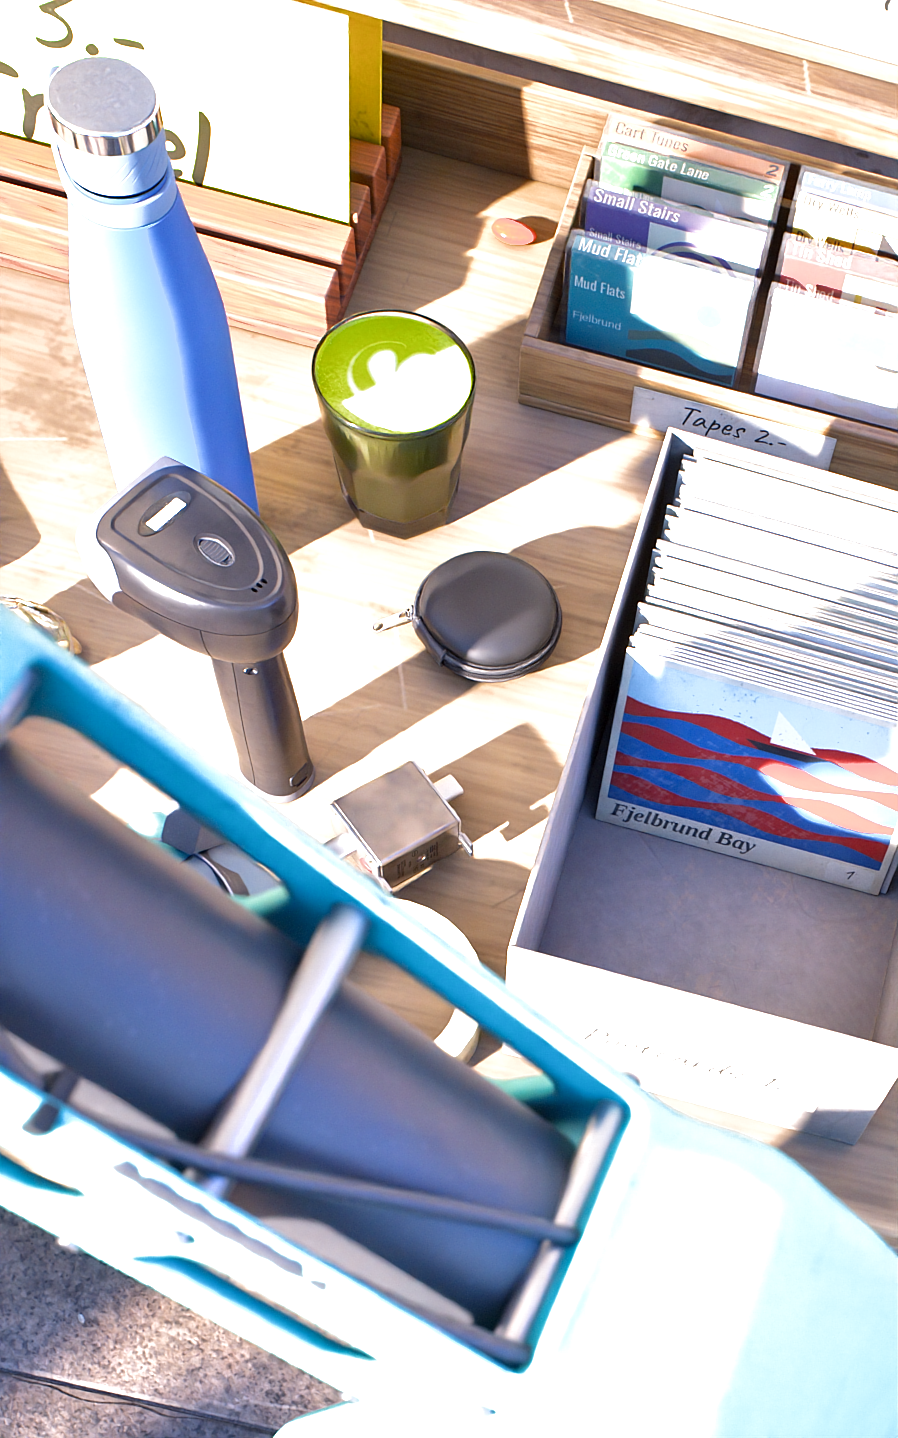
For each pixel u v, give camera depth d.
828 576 0.843
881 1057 0.755
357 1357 0.365
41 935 0.284
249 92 0.927
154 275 0.736
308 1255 0.302
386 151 1.012
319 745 0.895
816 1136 0.855
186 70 0.923
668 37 0.775
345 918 0.318
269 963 0.314
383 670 0.916
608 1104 0.358
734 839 0.891
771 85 0.773
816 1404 0.370
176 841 0.625
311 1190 0.306
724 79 0.772
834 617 0.835
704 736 0.842
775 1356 0.361
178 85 0.930
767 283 1.041
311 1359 0.363
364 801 0.853
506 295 1.020
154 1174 0.286
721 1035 0.771
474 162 1.051
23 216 0.944
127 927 0.293
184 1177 0.299
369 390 0.871
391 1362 0.327
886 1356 0.389
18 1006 0.286
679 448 0.862
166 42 0.913
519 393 0.986
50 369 0.956
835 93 0.777
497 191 1.049
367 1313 0.312
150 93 0.686
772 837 0.885
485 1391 0.329
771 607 0.832
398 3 0.769
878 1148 0.857
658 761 0.859
